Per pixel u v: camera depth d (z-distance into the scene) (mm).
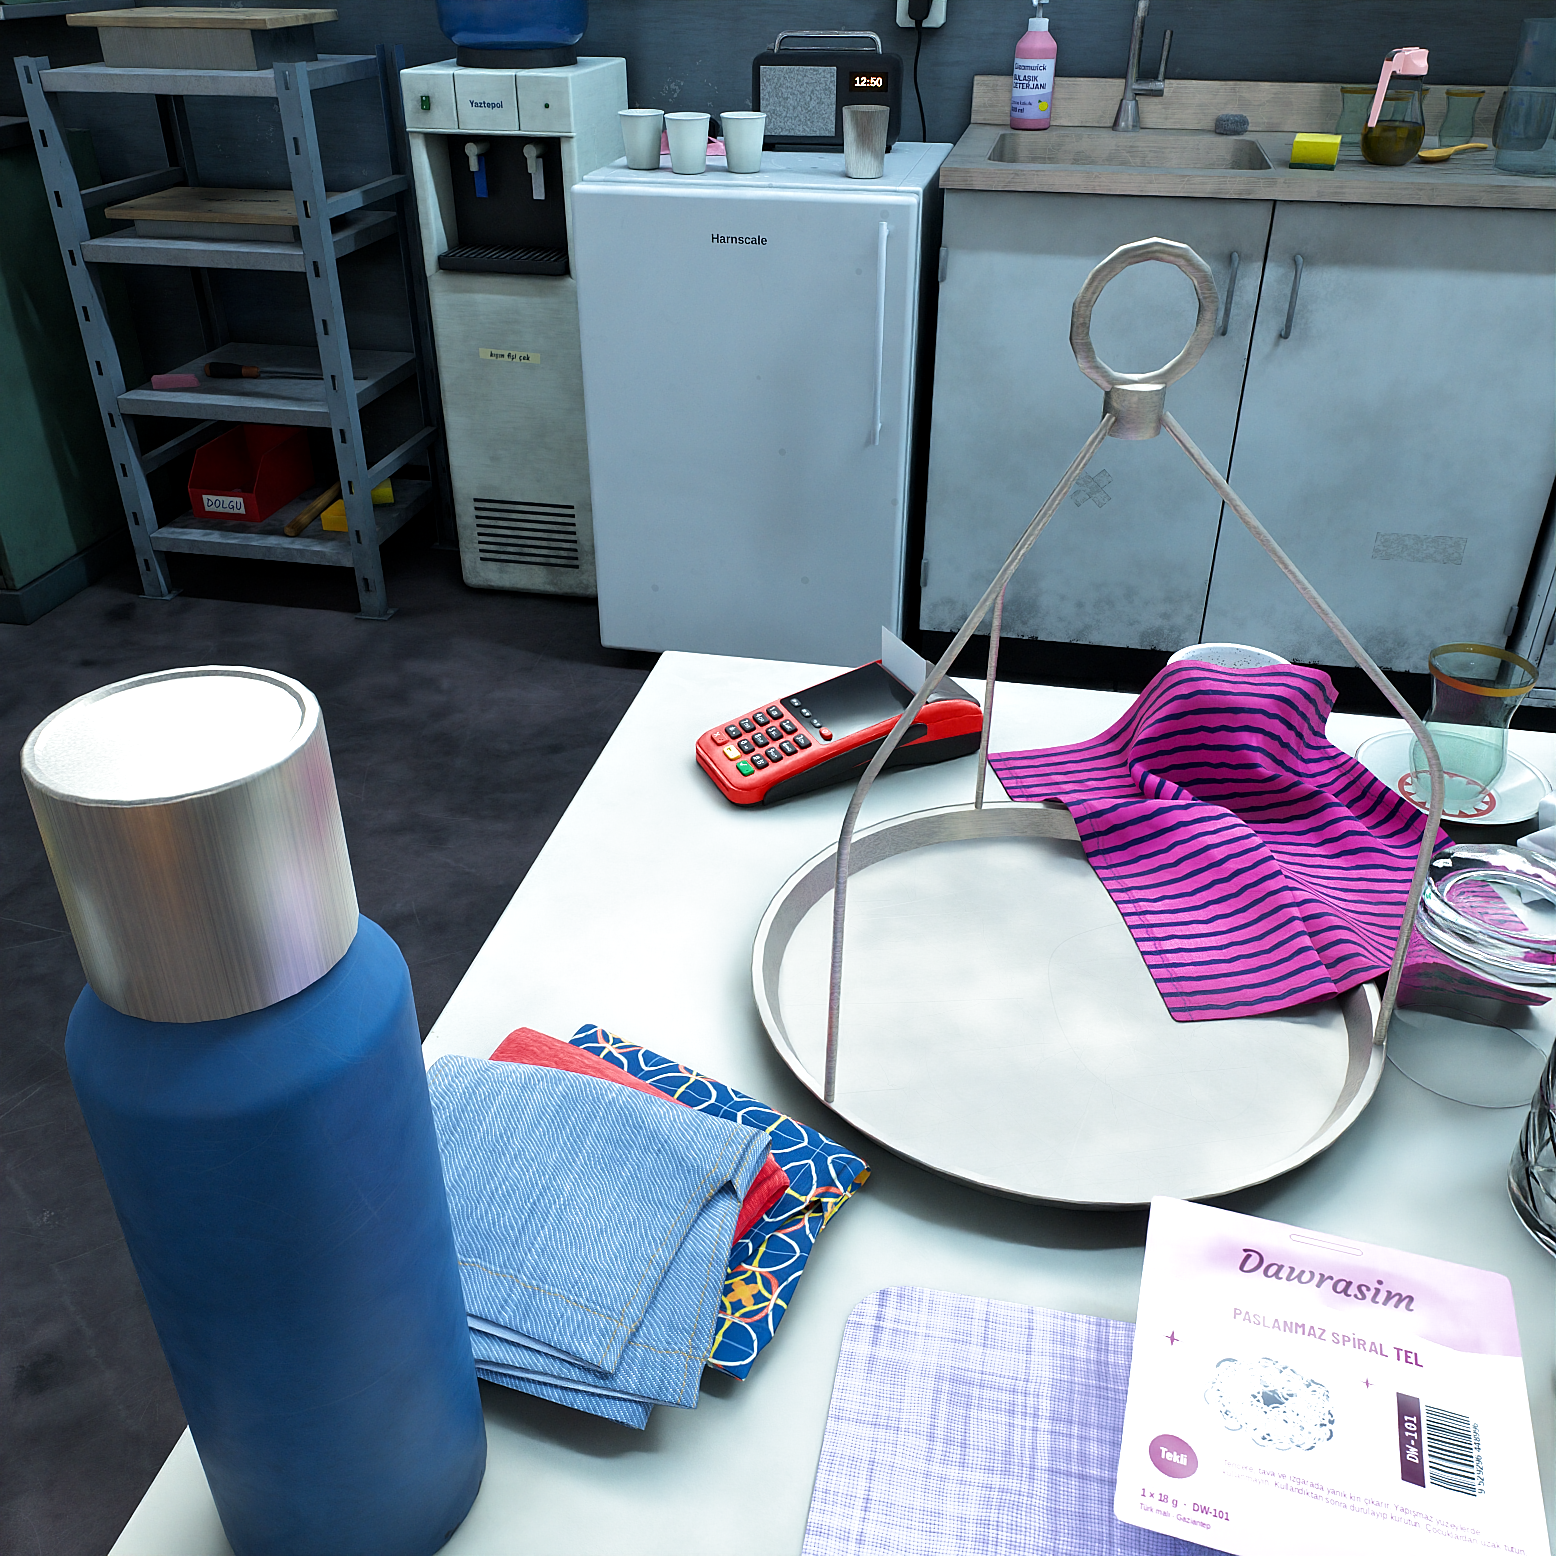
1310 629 2446
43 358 2797
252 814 330
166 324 3176
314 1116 364
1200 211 2150
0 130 2585
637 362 2353
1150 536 2420
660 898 792
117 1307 1442
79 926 343
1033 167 2170
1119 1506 444
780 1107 653
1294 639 2460
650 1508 489
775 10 2610
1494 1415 472
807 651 2561
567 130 2445
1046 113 2528
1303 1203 605
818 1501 489
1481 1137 638
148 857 324
